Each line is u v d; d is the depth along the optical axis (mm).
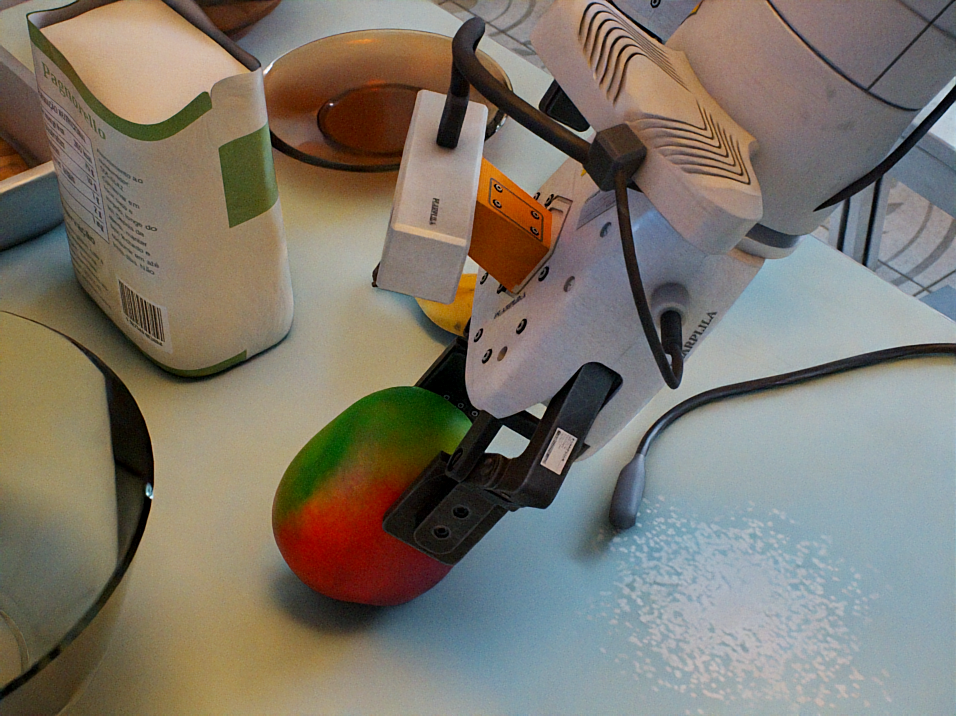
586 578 659
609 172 468
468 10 2522
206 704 616
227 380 751
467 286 750
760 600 648
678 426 723
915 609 644
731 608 645
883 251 2059
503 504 571
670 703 613
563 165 593
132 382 751
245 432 725
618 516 671
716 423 724
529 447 540
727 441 716
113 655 634
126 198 693
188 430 726
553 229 562
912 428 720
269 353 764
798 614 643
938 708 609
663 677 622
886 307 782
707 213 463
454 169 546
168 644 637
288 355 763
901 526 677
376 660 630
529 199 567
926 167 1170
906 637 634
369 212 845
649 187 472
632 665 626
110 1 747
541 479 531
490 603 650
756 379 737
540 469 531
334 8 1000
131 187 686
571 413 534
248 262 725
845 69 483
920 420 724
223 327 736
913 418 725
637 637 636
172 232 694
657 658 629
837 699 613
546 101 781
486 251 554
